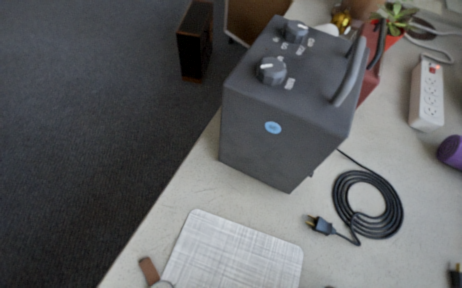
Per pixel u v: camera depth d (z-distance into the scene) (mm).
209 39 1489
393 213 397
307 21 691
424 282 348
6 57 1478
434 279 352
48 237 974
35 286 883
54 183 1093
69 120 1281
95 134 1251
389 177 438
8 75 1404
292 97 242
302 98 242
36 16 1718
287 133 259
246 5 1400
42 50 1541
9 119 1248
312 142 252
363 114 516
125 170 1161
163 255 334
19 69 1437
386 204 406
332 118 232
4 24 1640
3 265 907
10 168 1110
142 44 1667
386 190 418
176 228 355
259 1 1318
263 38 290
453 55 671
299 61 273
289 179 344
